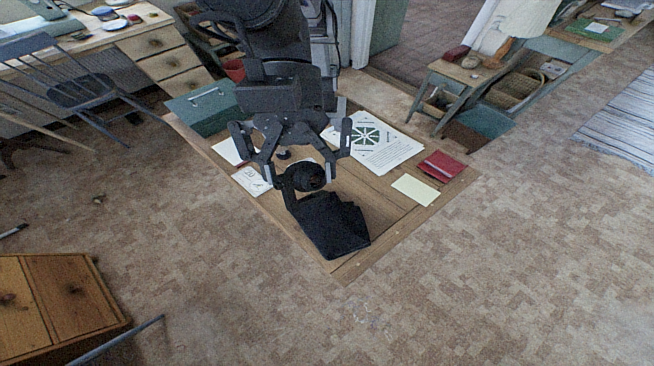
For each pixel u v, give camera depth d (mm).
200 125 700
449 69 1200
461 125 1434
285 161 705
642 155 1576
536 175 1513
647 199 1413
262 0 127
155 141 1717
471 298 1151
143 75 1799
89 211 1430
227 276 1222
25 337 765
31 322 810
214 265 1252
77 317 933
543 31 990
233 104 718
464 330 1083
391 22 2015
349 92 1967
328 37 461
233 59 1808
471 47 1223
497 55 1152
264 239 1322
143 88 1935
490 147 1639
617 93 1908
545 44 1143
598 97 1887
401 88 1976
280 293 1176
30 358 739
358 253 560
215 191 1489
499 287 1175
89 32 1196
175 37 1360
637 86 1941
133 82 1799
